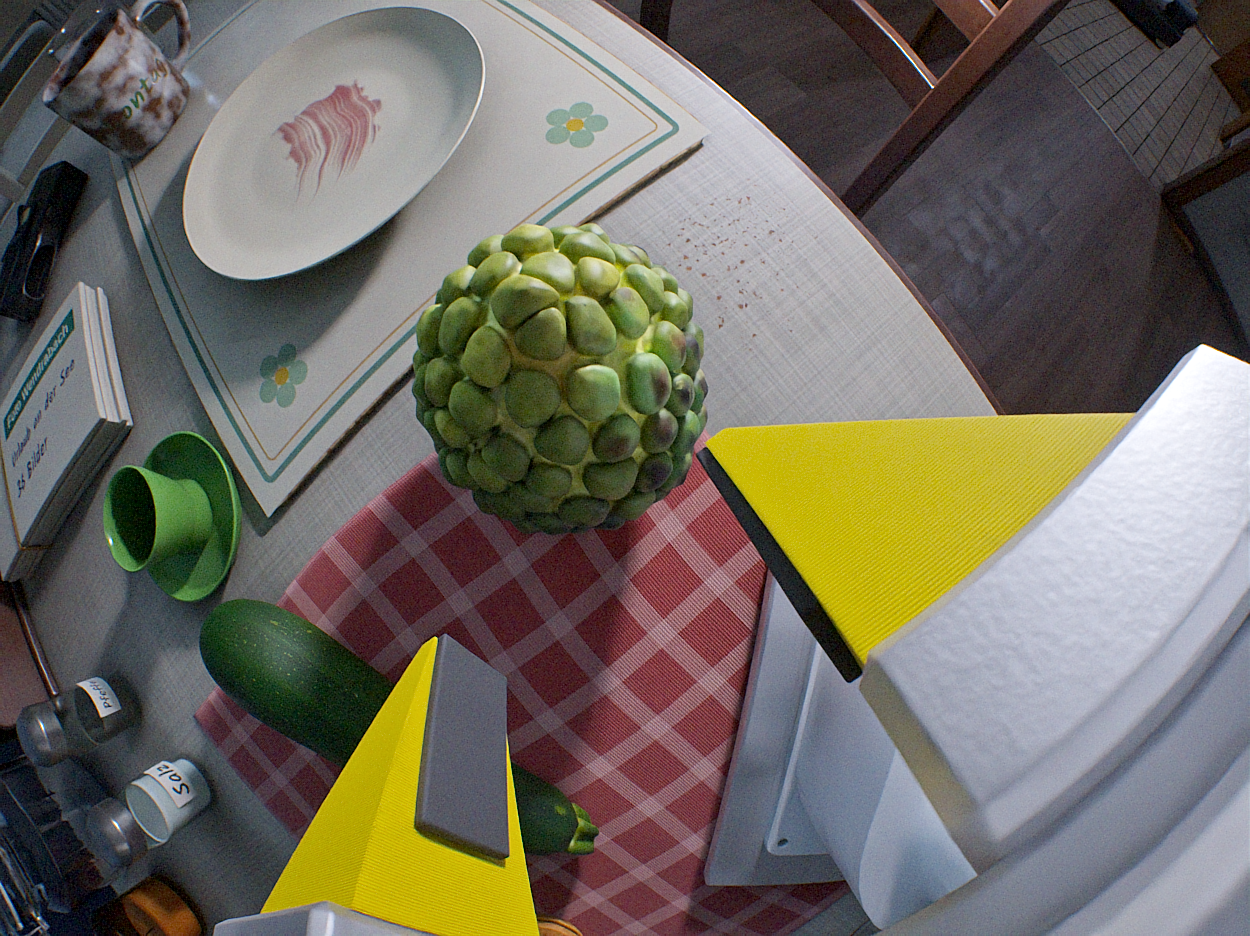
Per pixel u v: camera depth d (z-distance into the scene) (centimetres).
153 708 19.9
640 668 21.3
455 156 21.3
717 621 21.5
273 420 20.5
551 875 20.7
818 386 22.1
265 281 20.6
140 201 20.2
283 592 20.7
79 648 19.5
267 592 20.6
